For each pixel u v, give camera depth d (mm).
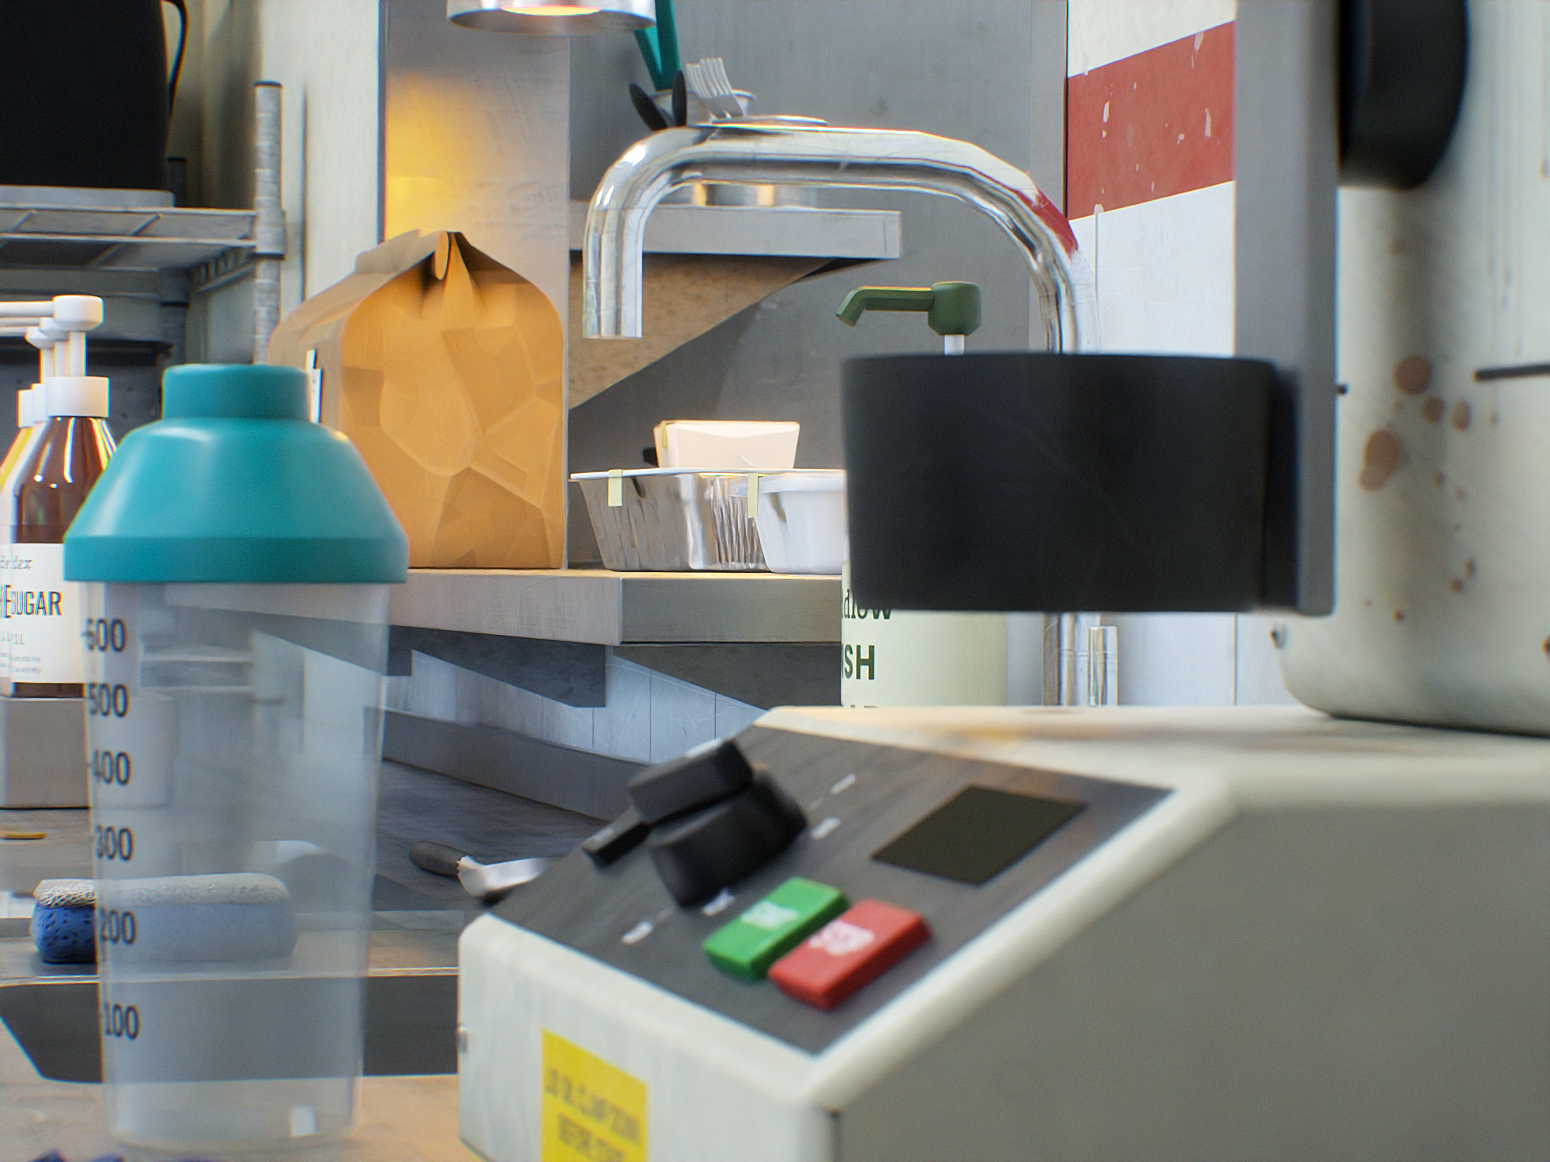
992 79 3812
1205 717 940
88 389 2511
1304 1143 699
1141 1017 691
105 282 4340
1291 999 699
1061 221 1403
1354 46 846
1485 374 834
